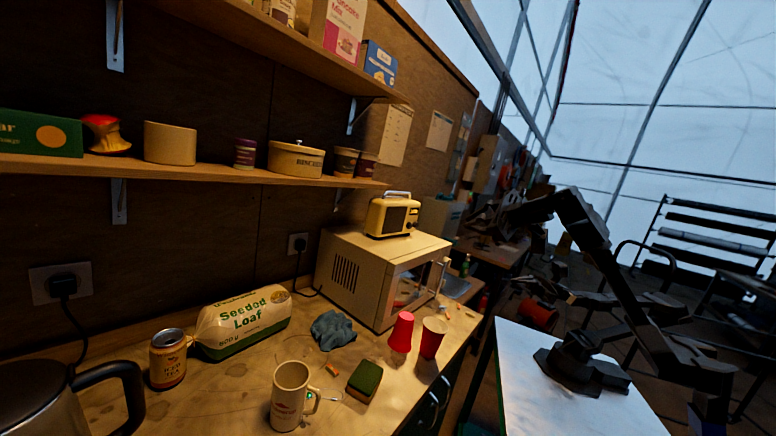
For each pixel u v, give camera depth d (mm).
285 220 895
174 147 481
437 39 1946
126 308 613
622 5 4885
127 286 602
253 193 777
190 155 511
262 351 687
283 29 516
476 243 2435
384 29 987
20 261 465
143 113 538
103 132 446
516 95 2713
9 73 400
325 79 800
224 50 615
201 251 710
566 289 861
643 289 4918
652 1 4641
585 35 5567
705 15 4452
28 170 324
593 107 6464
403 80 1164
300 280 1006
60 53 433
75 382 330
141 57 511
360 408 583
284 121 786
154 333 658
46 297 497
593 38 5541
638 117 6004
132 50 498
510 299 3384
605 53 5655
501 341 1041
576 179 6813
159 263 640
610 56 5654
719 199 5337
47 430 290
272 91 732
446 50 2087
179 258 672
